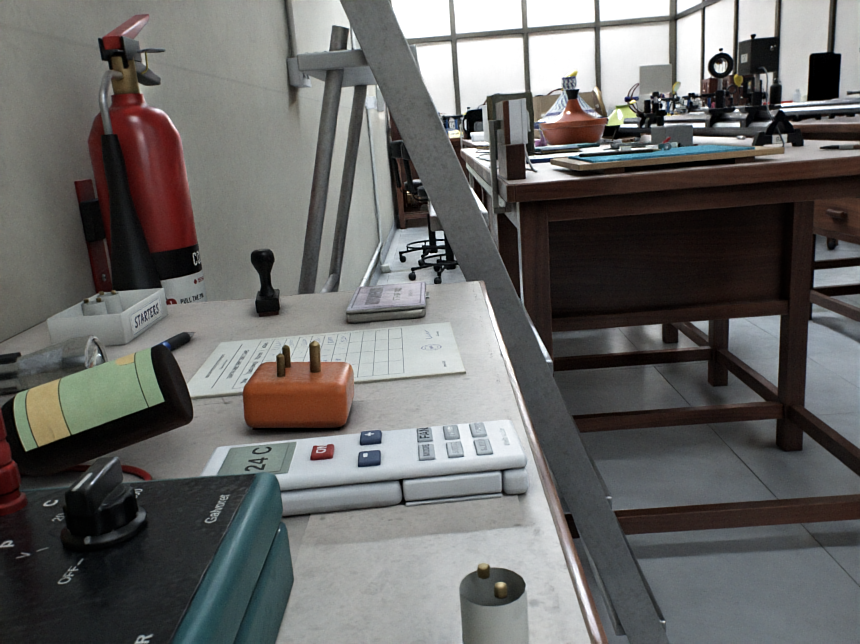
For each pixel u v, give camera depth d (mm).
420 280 5164
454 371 554
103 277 1017
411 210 8077
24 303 833
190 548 240
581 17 10058
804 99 5295
